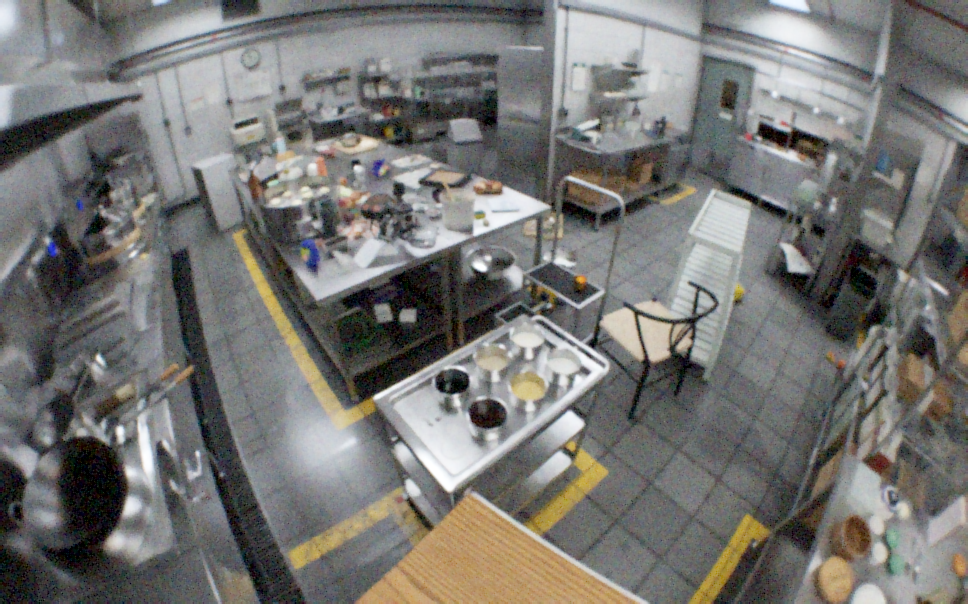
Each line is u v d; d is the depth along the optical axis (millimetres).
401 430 1220
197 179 3943
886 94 1674
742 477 1780
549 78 3415
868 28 2464
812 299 3021
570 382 1403
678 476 1844
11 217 1308
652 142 3870
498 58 7273
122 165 3085
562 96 3615
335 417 2204
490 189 2691
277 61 4929
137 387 1358
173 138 4478
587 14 3217
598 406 2254
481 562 902
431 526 1704
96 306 1574
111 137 3404
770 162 4427
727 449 1937
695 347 2409
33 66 995
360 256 2009
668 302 2303
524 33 7387
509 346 1570
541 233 2660
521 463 1459
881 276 3491
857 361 1839
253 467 1900
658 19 3901
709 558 1459
